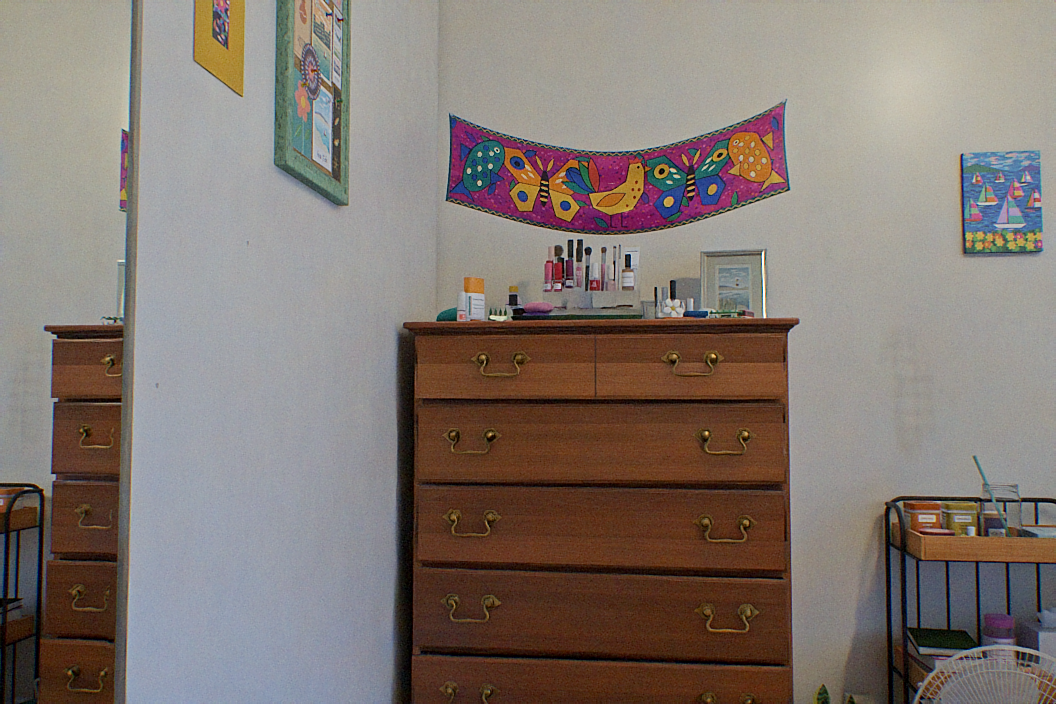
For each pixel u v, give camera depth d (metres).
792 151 2.677
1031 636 2.391
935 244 2.610
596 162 2.738
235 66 1.423
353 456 1.991
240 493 1.437
